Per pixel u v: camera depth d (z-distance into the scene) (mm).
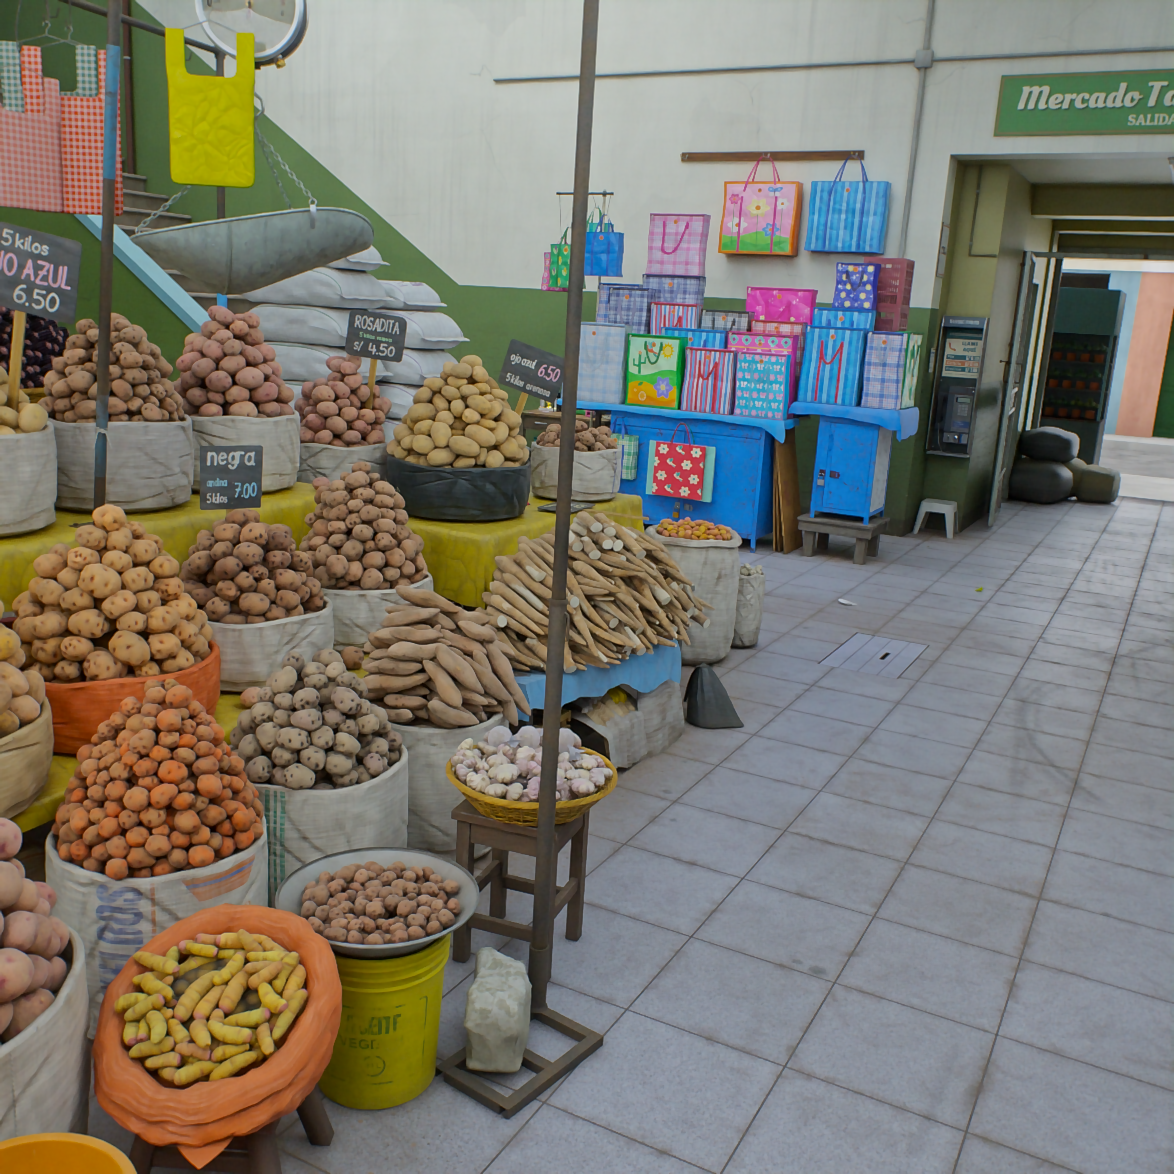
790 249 9227
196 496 4020
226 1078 1925
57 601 2837
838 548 8744
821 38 8972
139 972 2102
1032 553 9001
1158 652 6314
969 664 5873
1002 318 9894
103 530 2903
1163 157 8269
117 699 2820
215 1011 2008
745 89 9322
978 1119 2471
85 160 3100
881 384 7869
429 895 2453
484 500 4495
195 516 3682
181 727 2511
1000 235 9173
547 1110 2421
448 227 10877
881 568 8104
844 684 5424
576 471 5090
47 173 3071
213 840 2480
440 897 2461
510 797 2716
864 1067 2622
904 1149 2367
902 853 3707
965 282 9361
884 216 8868
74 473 3539
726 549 5457
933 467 9750
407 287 7686
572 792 2804
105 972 2446
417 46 10679
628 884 3401
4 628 2551
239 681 3339
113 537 2900
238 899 2524
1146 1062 2701
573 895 3050
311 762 2818
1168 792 4342
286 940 2177
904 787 4243
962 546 9124
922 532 9654
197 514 3701
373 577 3745
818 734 4741
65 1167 1756
